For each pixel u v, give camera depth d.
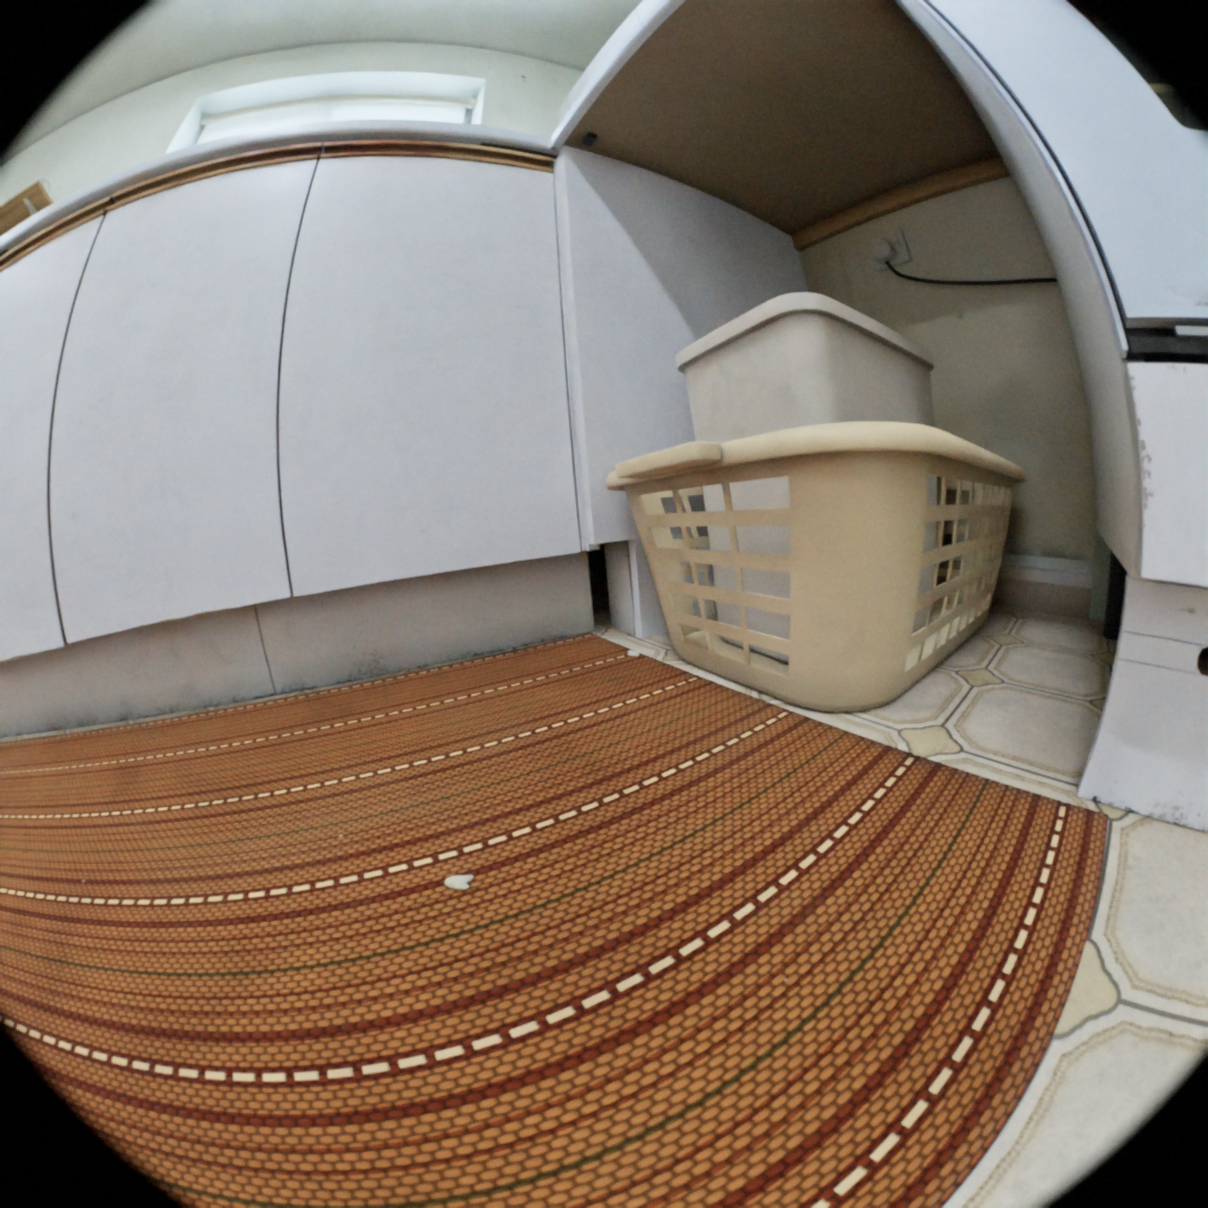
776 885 0.173
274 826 0.213
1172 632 0.095
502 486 0.550
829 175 0.506
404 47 0.579
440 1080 0.076
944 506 0.295
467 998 0.118
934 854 0.160
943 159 0.351
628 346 0.582
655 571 0.518
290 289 0.360
